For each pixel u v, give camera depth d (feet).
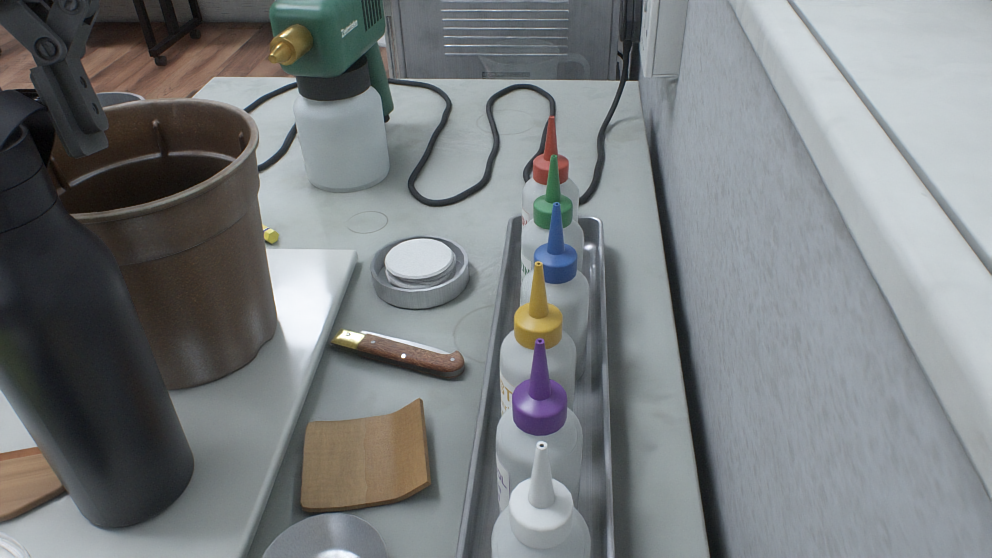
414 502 1.491
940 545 0.678
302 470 1.563
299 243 2.268
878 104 0.861
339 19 2.174
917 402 0.731
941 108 0.847
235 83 3.344
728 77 1.678
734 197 1.576
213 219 1.471
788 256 1.175
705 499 1.778
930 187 0.719
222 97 3.216
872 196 0.709
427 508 1.478
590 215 2.139
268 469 1.503
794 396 1.120
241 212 1.541
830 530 0.953
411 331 1.919
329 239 2.282
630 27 2.644
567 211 1.717
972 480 0.629
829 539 0.956
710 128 1.876
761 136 1.368
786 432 1.154
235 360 1.711
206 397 1.672
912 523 0.733
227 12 13.557
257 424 1.602
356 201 2.465
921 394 0.723
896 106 0.855
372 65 2.630
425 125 2.931
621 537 1.414
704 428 1.821
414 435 1.575
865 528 0.845
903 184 0.711
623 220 2.326
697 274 1.992
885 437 0.800
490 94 3.165
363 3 2.320
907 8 1.144
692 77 2.189
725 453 1.579
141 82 11.346
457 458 1.578
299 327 1.863
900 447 0.764
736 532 1.457
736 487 1.470
